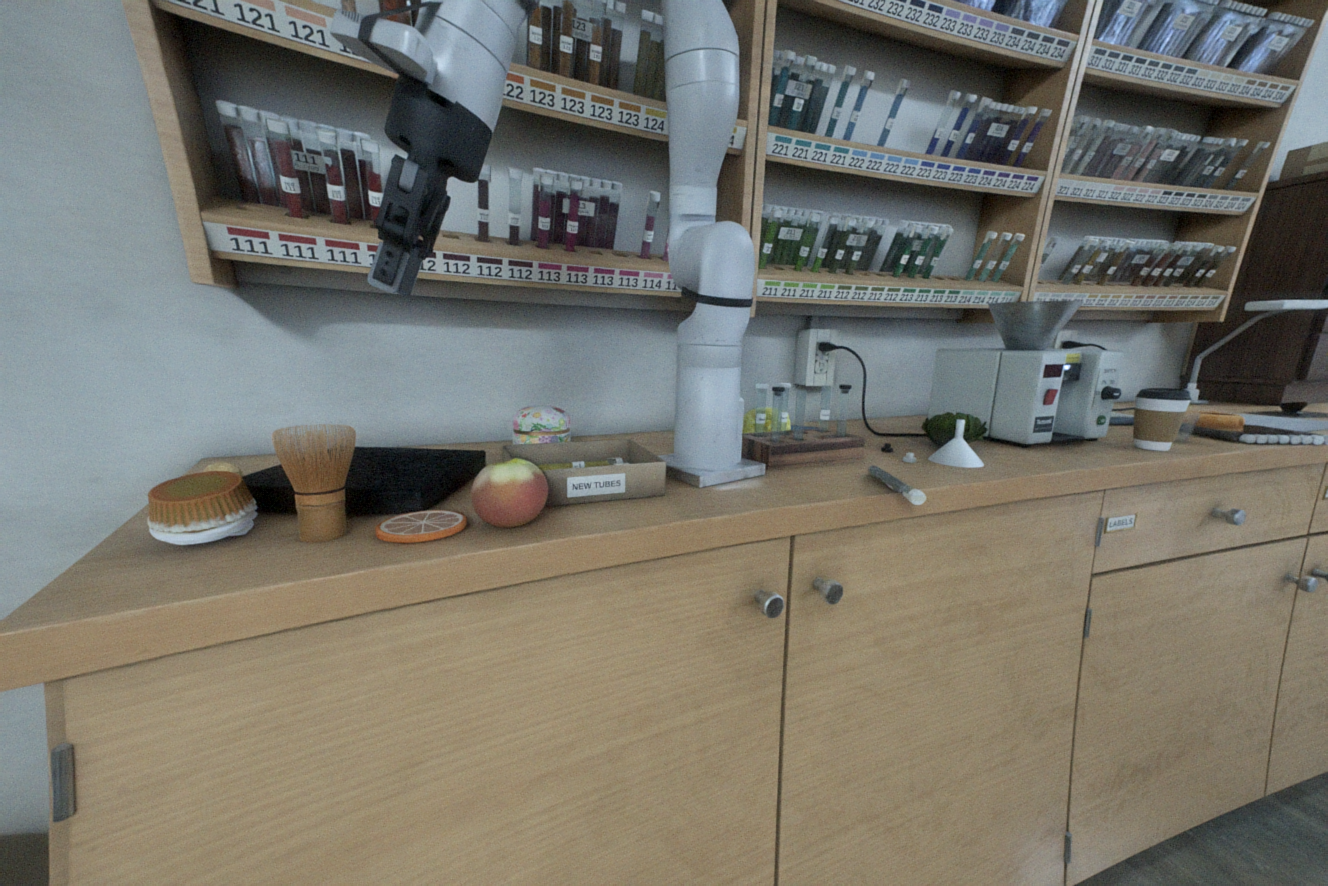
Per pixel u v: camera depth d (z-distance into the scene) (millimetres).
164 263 808
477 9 501
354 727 537
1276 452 1175
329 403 907
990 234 1269
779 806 806
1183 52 1447
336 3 827
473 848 611
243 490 564
